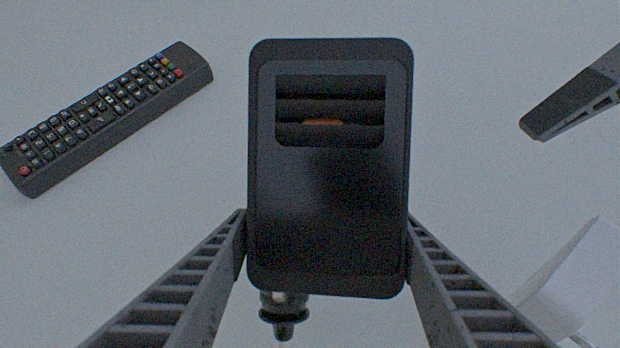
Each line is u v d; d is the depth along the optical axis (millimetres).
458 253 274
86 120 325
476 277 112
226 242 134
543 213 286
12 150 314
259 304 263
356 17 409
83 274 280
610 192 292
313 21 409
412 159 315
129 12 432
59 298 272
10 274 282
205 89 367
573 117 154
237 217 156
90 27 422
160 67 352
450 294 105
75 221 302
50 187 316
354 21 405
